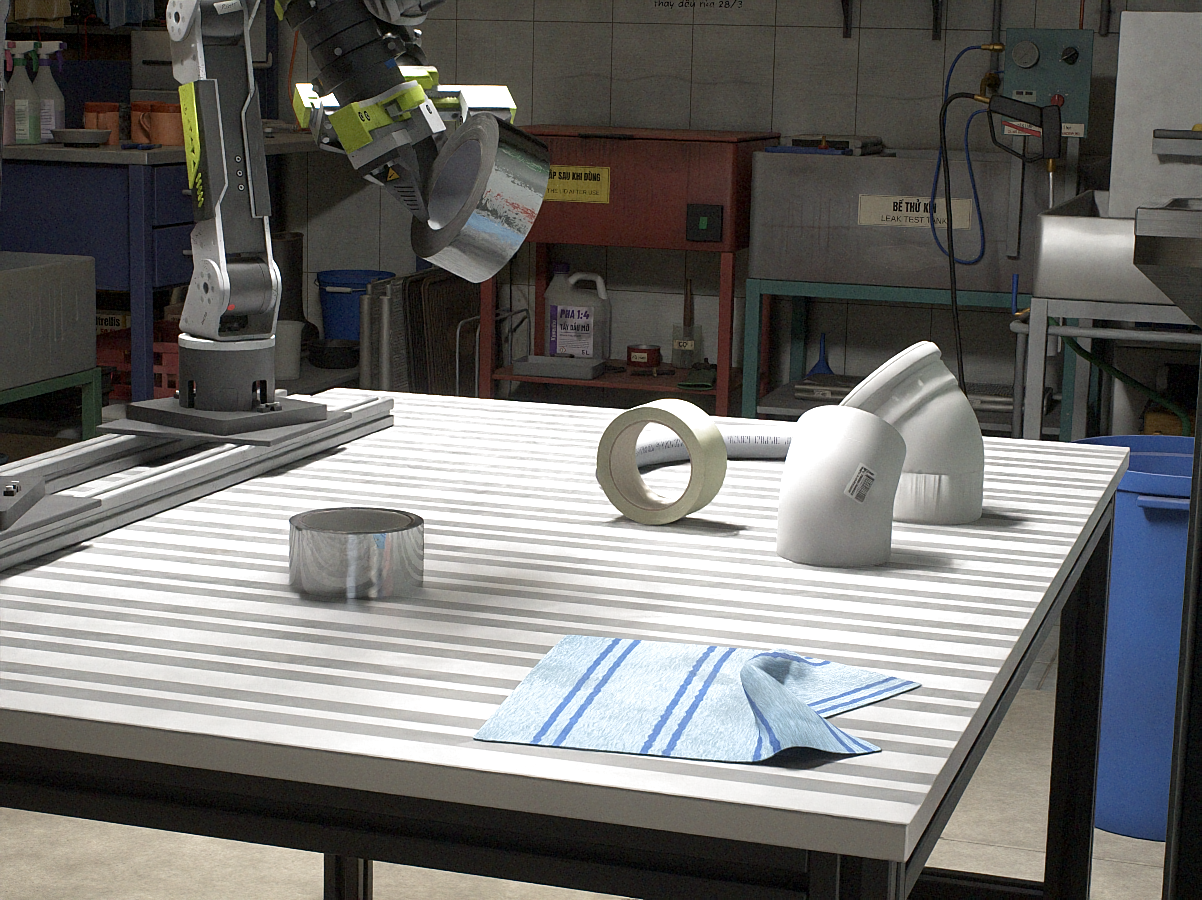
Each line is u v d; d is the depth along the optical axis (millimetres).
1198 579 1215
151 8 6219
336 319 6840
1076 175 5774
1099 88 6354
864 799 1259
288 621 1615
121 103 5893
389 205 7085
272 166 7132
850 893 1258
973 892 2502
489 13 6880
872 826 1226
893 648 1581
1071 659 2426
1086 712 2430
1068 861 2473
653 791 1264
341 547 1680
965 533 1968
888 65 6528
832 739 1344
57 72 5947
